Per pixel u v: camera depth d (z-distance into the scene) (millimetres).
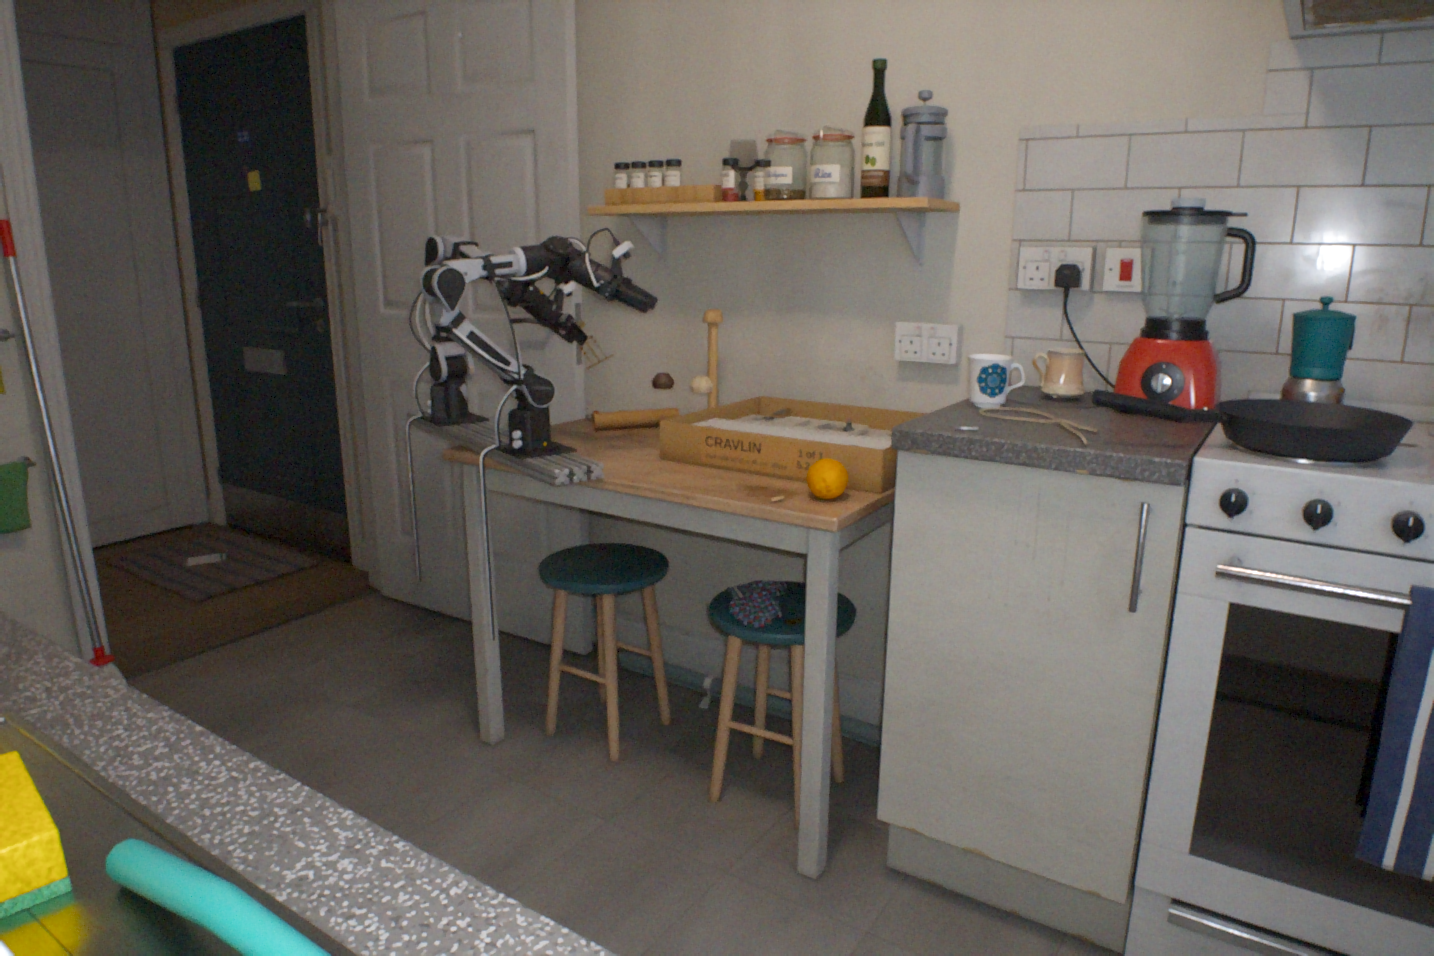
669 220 2419
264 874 418
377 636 2894
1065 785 1501
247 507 3910
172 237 3796
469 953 373
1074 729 1474
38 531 2297
